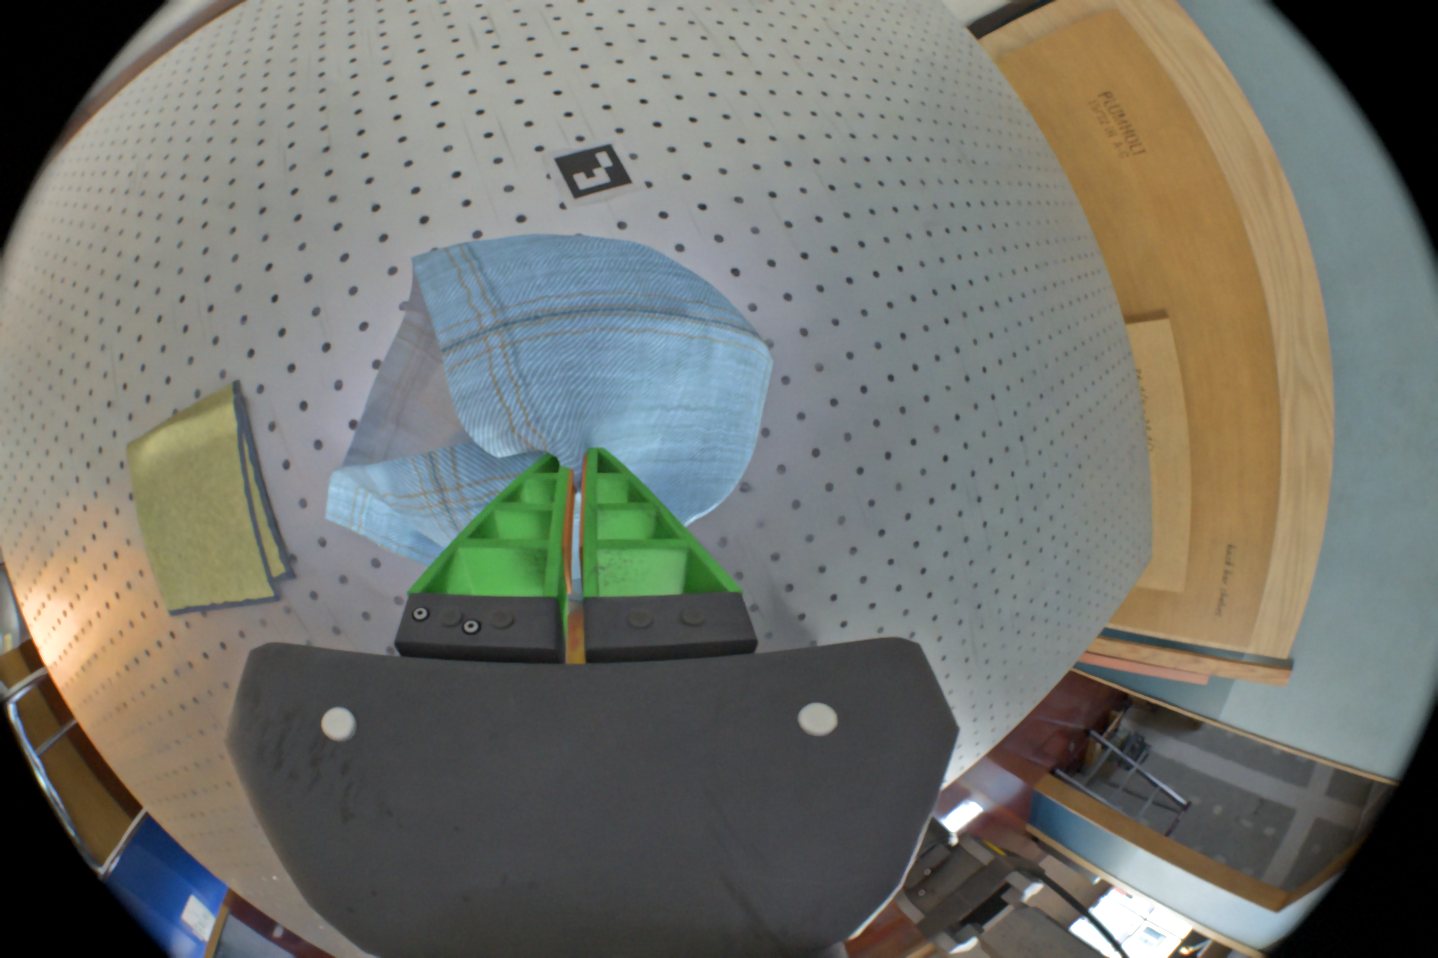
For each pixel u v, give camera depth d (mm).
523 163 204
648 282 159
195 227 123
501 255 139
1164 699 1154
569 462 121
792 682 64
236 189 132
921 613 326
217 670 155
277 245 156
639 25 208
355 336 186
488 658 68
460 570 88
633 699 58
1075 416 386
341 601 193
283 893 145
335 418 187
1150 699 1226
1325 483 434
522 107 196
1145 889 1086
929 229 301
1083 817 1733
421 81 167
